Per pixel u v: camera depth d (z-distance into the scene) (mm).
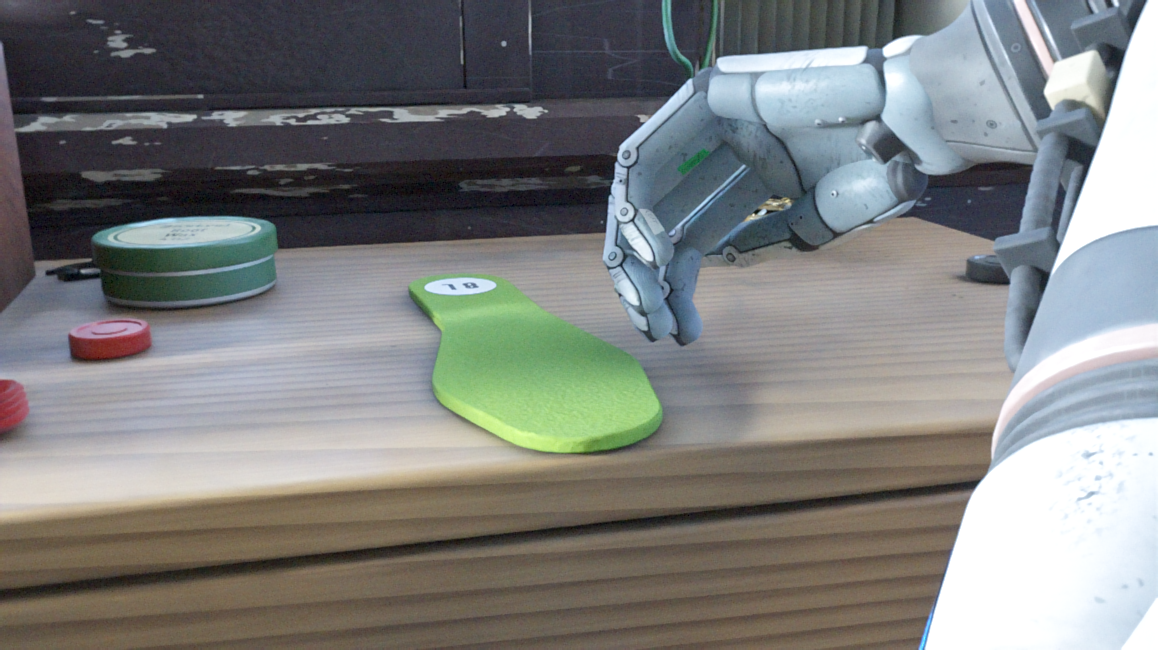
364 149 645
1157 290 173
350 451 322
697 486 328
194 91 649
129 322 438
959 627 143
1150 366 163
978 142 330
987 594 143
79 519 287
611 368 378
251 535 299
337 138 640
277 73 657
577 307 490
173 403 366
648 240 361
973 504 173
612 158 685
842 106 333
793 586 346
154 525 292
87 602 294
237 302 505
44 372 401
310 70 661
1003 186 799
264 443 329
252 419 350
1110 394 164
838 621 354
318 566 308
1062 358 178
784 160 382
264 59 653
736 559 338
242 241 496
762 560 340
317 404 363
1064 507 145
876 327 452
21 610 290
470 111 658
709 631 343
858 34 816
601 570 328
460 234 714
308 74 661
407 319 472
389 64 671
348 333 450
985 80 311
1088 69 261
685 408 356
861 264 575
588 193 719
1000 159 339
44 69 627
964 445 347
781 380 384
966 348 421
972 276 533
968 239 642
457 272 565
